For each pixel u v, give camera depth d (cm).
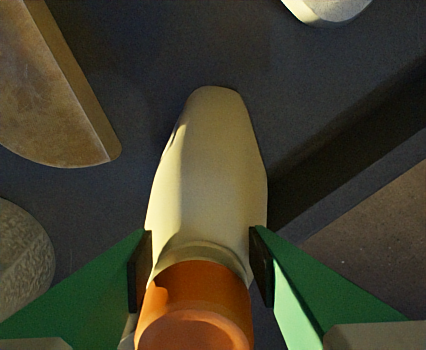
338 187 22.0
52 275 30.8
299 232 22.8
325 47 25.5
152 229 13.0
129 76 26.0
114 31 25.1
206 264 10.6
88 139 24.4
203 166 13.0
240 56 25.7
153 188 14.1
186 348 9.7
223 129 15.7
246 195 13.0
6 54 22.7
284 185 27.0
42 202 29.1
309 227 22.7
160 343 9.6
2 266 24.4
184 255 11.6
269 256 9.3
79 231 30.0
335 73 26.1
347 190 21.9
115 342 7.7
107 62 25.7
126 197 29.0
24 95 23.5
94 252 30.6
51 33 23.5
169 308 9.3
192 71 26.0
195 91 24.4
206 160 13.2
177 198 12.6
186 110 20.0
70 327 5.7
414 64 25.9
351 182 21.7
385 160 21.3
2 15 22.0
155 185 13.8
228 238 12.1
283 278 8.1
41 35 22.3
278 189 27.2
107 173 28.4
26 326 5.7
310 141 27.7
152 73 26.0
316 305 6.2
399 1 24.6
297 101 26.7
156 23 24.9
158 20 24.9
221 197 12.6
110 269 8.2
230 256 11.7
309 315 6.1
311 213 22.4
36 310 6.3
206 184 12.7
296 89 26.4
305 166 27.1
